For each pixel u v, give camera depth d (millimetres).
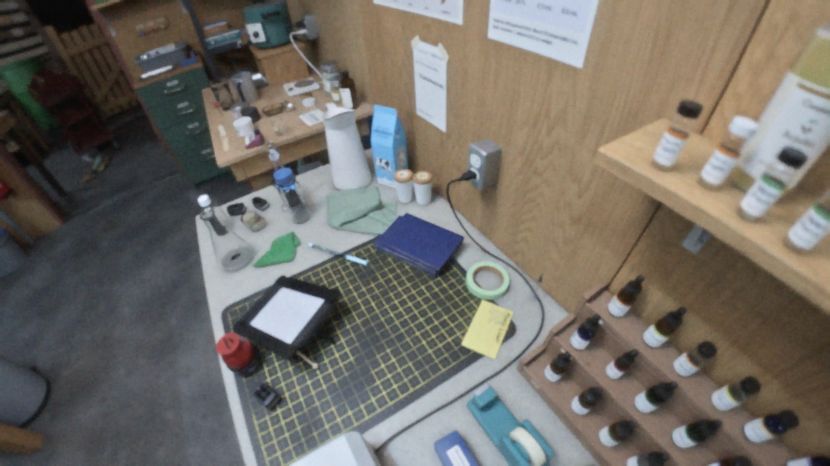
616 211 518
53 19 4058
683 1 311
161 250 1997
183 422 1258
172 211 2280
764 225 251
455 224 952
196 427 1246
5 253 1836
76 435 1178
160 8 1876
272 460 543
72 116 2774
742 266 375
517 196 725
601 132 481
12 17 2627
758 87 288
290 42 1445
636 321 544
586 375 552
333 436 573
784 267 225
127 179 2660
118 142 3246
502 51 576
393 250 846
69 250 2045
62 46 2984
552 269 726
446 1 634
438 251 822
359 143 1005
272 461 542
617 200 508
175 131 2086
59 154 3250
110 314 1651
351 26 1075
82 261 1959
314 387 639
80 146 2784
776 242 237
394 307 765
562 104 519
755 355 396
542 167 621
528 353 624
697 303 452
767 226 250
